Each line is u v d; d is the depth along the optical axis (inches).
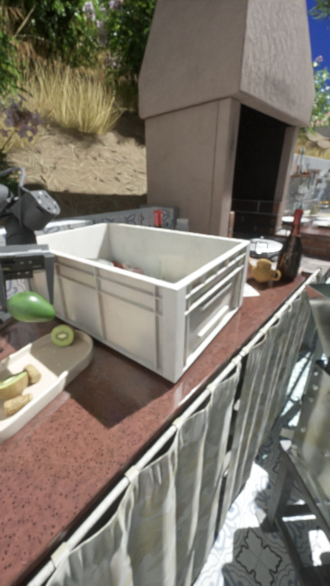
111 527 11.97
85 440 15.12
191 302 19.10
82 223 39.61
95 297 22.74
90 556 11.64
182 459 18.35
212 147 47.27
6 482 13.17
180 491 20.04
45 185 54.06
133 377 19.93
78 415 16.74
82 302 24.51
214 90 42.87
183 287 16.25
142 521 15.82
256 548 37.08
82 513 12.27
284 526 37.10
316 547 37.19
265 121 72.09
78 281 23.42
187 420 16.71
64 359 21.36
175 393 18.37
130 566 16.08
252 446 39.47
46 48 106.70
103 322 22.94
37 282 29.74
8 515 11.92
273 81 47.73
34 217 18.98
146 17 97.60
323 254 69.50
